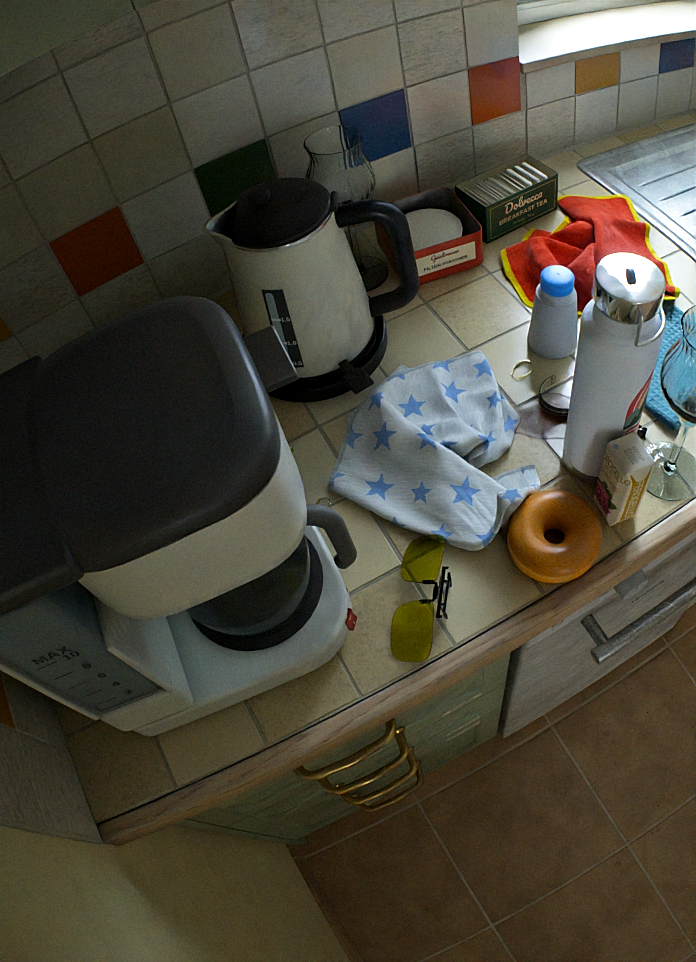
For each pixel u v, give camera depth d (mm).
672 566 905
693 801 1271
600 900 1195
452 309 874
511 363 814
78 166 709
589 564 646
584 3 952
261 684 620
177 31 639
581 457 683
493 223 907
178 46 654
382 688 636
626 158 1008
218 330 453
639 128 1061
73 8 326
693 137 1030
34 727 586
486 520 699
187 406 420
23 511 399
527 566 646
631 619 1035
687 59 976
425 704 837
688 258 872
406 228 713
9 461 423
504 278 892
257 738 624
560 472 727
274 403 834
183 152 765
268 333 458
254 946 769
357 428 788
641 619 828
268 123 788
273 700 643
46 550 381
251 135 791
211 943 658
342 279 733
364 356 823
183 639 644
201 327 456
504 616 655
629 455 610
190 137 754
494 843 1309
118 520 384
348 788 837
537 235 921
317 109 803
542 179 913
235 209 723
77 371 454
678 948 1091
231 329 456
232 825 912
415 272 767
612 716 1414
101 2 332
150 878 636
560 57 878
